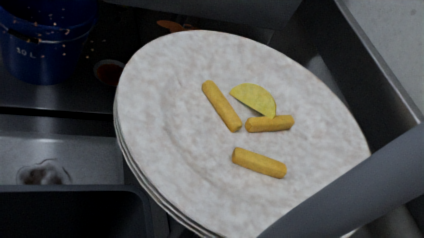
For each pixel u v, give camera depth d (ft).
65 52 3.914
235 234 1.019
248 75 1.550
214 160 1.220
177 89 1.355
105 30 5.149
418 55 1.579
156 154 1.103
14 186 2.035
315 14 2.056
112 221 2.455
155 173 1.054
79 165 3.735
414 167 0.303
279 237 0.427
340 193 0.351
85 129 4.032
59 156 3.723
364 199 0.333
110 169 3.825
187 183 1.079
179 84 1.370
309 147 1.417
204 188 1.093
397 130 1.549
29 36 3.583
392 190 0.318
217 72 1.500
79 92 4.319
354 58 1.784
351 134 1.479
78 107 4.182
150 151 1.100
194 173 1.118
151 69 1.324
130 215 2.376
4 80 4.072
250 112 1.427
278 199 1.199
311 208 0.382
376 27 1.781
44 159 3.649
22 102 3.976
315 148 1.422
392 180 0.315
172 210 1.020
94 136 3.917
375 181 0.325
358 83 1.750
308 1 2.118
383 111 1.616
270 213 1.118
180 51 1.445
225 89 1.461
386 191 0.321
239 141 1.312
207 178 1.140
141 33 5.648
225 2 1.792
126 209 2.367
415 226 1.532
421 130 0.304
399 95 1.556
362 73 1.734
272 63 1.609
